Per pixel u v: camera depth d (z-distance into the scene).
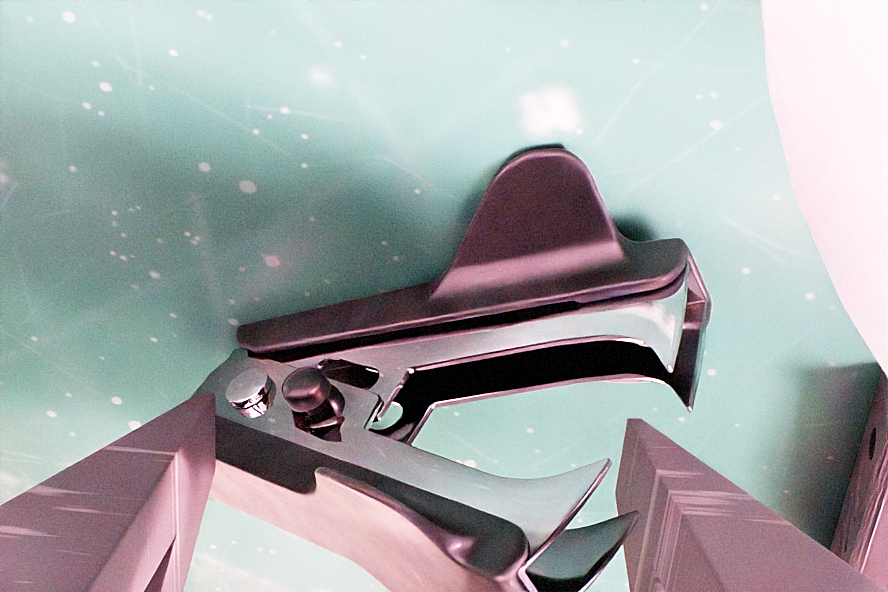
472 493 0.161
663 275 0.170
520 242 0.179
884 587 0.196
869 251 0.050
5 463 0.228
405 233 0.186
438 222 0.184
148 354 0.207
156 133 0.181
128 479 0.155
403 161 0.178
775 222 0.176
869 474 0.188
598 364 0.177
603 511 0.215
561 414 0.203
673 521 0.158
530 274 0.179
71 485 0.153
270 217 0.187
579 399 0.200
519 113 0.171
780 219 0.176
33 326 0.207
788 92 0.055
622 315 0.171
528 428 0.206
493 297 0.180
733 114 0.167
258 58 0.172
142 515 0.151
